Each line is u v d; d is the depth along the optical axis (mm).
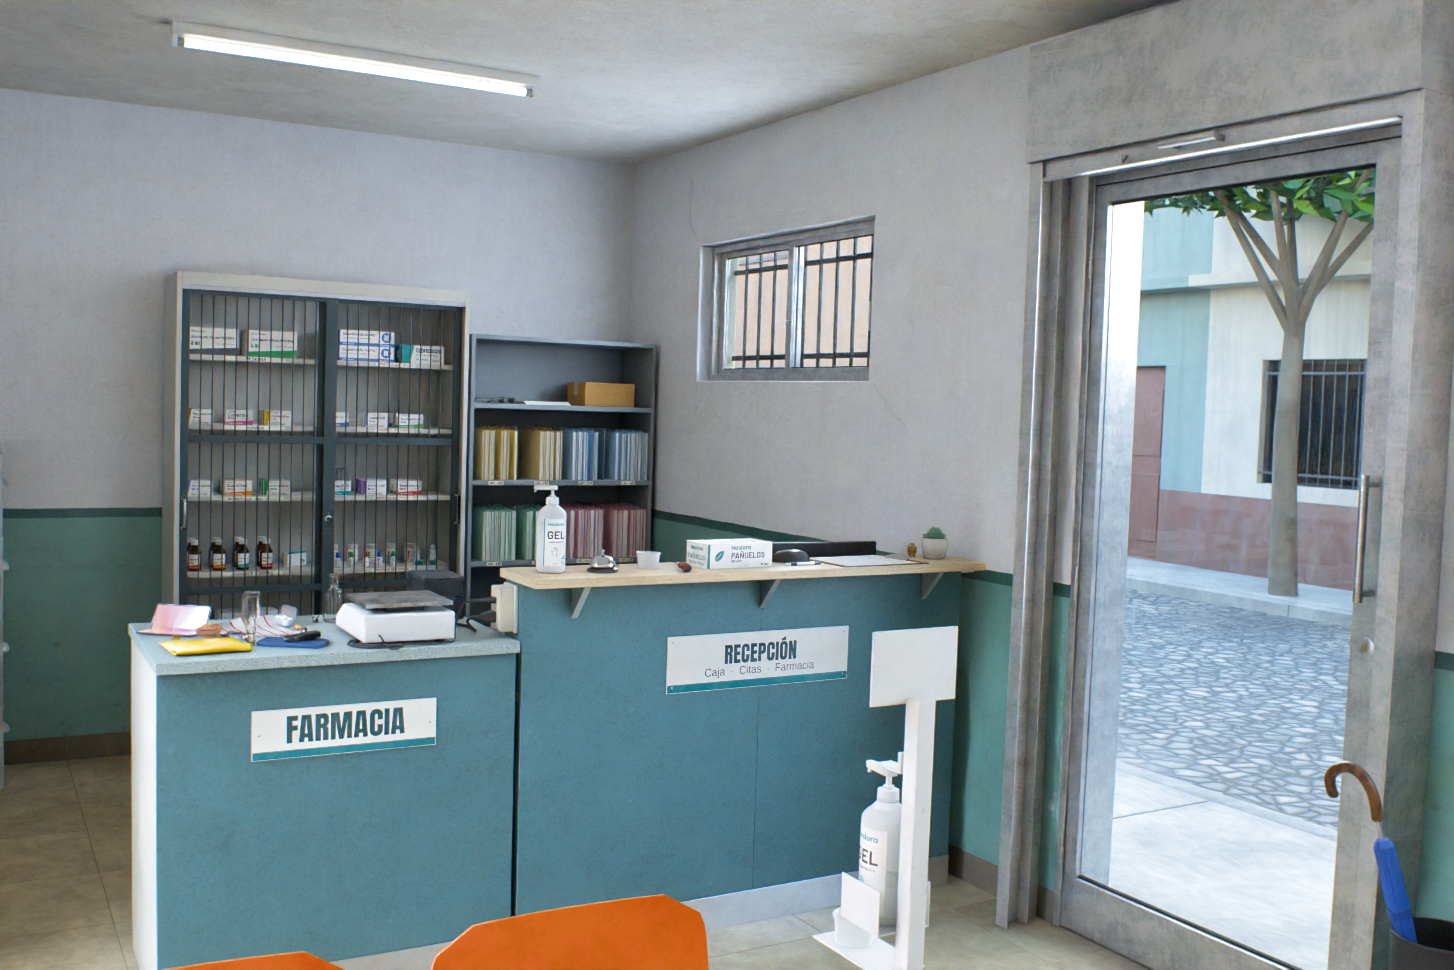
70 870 4194
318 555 5579
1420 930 2866
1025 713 4038
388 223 5971
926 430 4594
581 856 3706
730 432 5747
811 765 4077
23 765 5333
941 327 4526
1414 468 2910
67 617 5409
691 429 6048
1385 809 2940
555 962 1928
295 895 3315
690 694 3848
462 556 5851
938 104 4538
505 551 5984
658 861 3830
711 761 3898
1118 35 3589
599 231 6487
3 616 5290
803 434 5257
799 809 4065
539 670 3608
